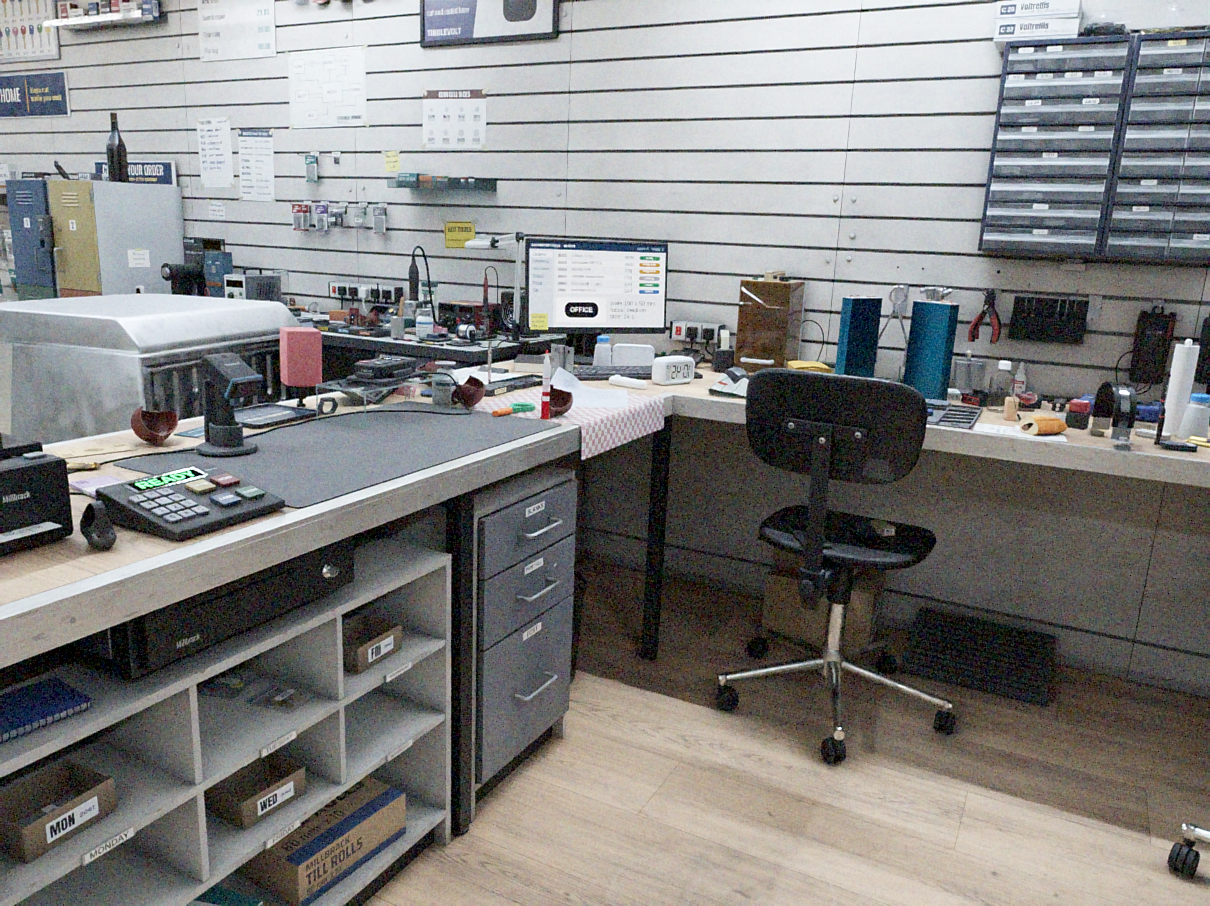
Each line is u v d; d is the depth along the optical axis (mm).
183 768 1293
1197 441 2124
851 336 2597
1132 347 2585
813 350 3014
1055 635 2831
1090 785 2200
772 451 2197
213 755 1360
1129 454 2024
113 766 1323
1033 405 2527
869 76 2772
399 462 1666
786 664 2480
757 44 2909
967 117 2669
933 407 2438
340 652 1515
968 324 2777
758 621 3066
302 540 1345
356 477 1556
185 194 4255
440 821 1882
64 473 1189
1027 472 2778
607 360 2869
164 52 4142
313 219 3918
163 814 1242
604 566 3513
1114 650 2760
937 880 1848
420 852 1861
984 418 2355
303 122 3840
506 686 1977
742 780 2161
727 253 3087
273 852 1587
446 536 1773
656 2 3036
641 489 3419
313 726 1573
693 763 2223
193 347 2626
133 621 1164
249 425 1897
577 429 2053
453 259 3618
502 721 1984
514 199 3435
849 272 2911
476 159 3479
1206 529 2586
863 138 2814
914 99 2726
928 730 2419
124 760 1339
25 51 4583
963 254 2754
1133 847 1976
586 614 3064
